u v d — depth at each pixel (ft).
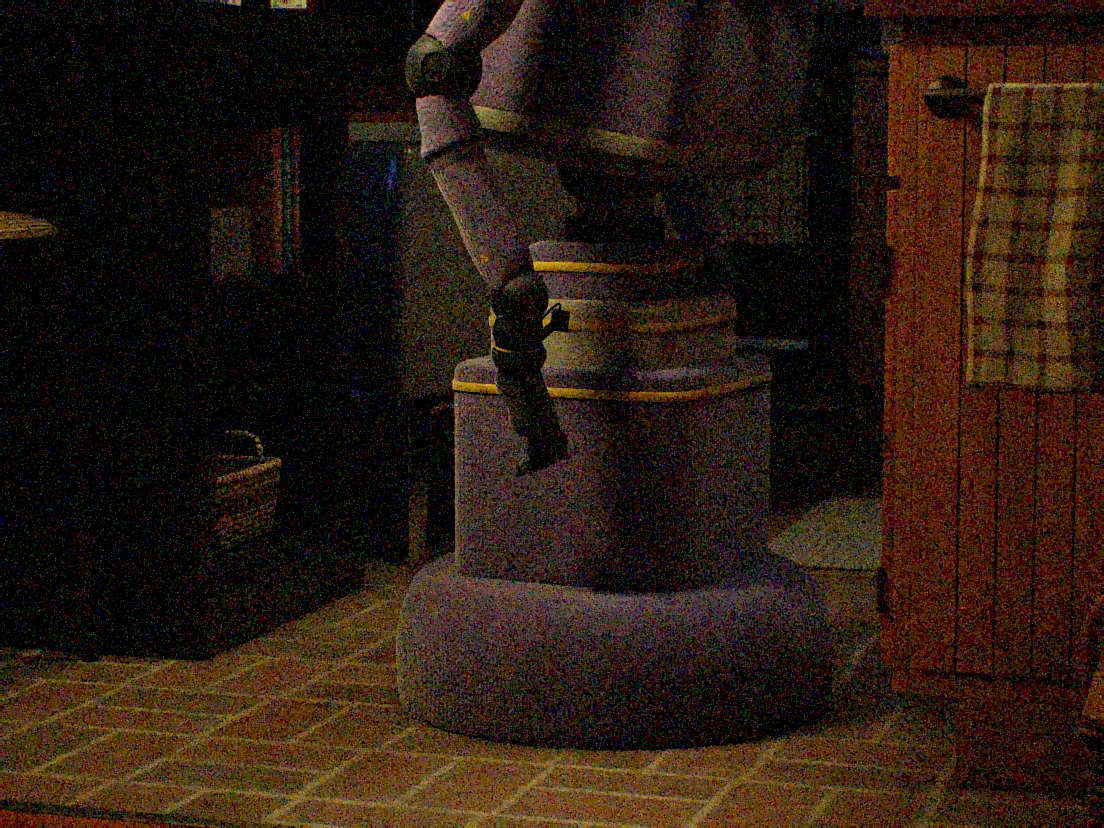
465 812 9.260
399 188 14.081
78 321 11.942
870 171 20.731
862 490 17.289
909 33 9.341
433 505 16.656
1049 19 9.176
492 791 9.549
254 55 12.254
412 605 10.772
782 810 9.277
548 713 10.199
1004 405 9.378
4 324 12.045
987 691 9.531
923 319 9.446
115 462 11.965
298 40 12.745
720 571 10.637
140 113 11.716
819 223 20.796
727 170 10.533
